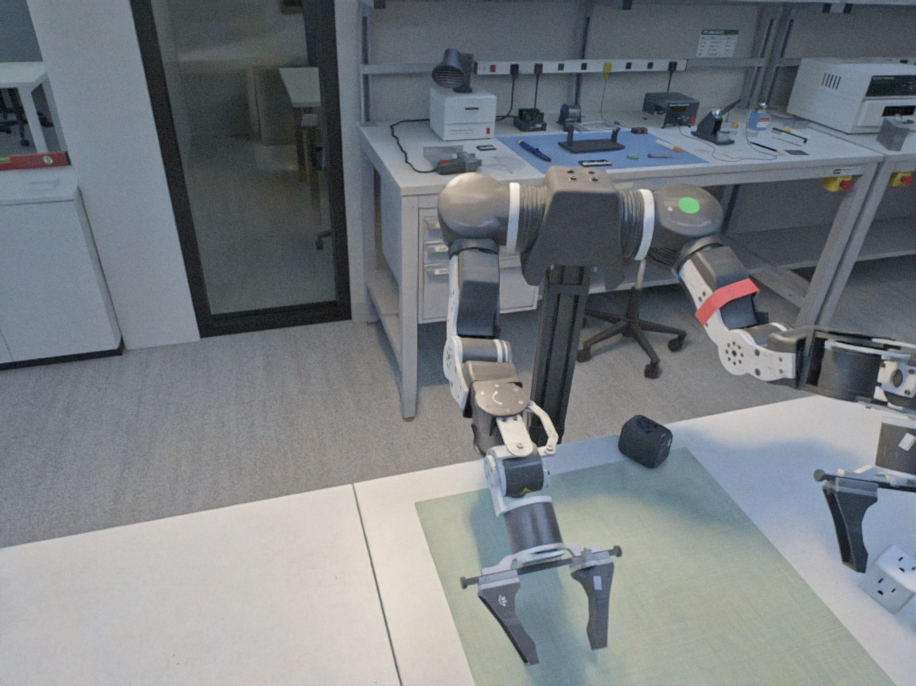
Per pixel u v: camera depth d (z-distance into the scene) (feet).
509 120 8.319
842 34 9.356
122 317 8.520
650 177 6.782
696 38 8.736
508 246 3.043
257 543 2.822
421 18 7.600
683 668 2.389
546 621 2.540
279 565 2.729
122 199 7.722
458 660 2.396
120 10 6.699
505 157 6.895
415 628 2.502
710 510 3.061
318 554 2.784
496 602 2.094
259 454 7.146
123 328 8.607
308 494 3.076
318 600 2.592
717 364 8.943
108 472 6.834
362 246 8.931
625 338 9.447
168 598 2.576
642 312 10.118
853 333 2.222
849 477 2.065
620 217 2.943
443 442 7.410
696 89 9.157
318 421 7.654
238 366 8.550
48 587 2.597
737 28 8.829
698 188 3.042
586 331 9.580
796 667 2.402
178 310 8.697
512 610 2.088
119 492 6.600
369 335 9.300
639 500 3.103
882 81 7.959
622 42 8.468
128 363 8.529
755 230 10.930
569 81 8.550
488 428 2.473
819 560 2.832
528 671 2.364
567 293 3.209
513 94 8.426
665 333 9.602
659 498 3.118
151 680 2.292
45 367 8.393
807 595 2.673
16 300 7.683
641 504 3.081
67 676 2.291
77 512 6.357
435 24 7.681
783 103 9.709
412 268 6.567
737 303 2.817
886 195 11.387
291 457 7.122
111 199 7.685
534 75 8.369
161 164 7.638
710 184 7.085
